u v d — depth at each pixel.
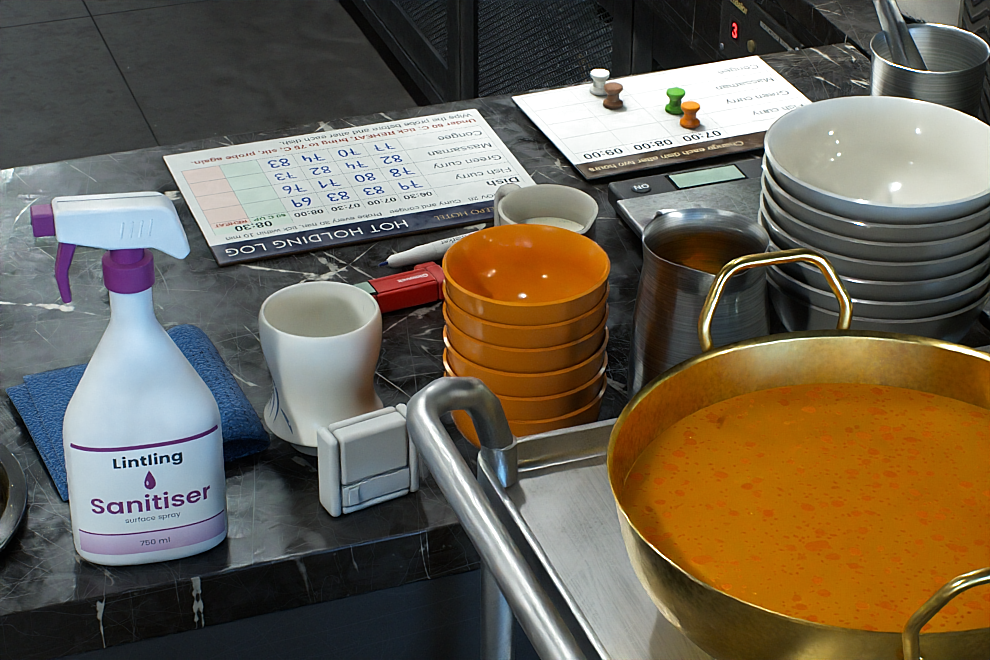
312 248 2.001
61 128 3.964
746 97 2.247
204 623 1.636
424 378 1.832
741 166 2.088
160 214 1.509
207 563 1.627
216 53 4.224
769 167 1.779
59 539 1.650
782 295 1.779
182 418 1.575
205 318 1.908
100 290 1.946
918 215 1.697
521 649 1.750
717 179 2.064
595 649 1.391
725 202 2.017
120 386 1.557
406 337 1.884
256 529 1.661
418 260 1.978
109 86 4.105
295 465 1.729
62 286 1.524
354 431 1.650
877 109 1.846
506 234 1.714
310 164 2.133
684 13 2.775
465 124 2.204
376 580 1.669
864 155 1.851
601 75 2.240
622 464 1.440
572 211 1.850
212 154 2.149
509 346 1.636
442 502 1.690
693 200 2.020
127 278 1.522
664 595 1.348
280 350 1.682
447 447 1.448
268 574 1.634
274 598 1.646
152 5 4.407
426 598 1.695
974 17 2.167
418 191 2.089
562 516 1.538
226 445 1.744
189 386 1.575
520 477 1.576
